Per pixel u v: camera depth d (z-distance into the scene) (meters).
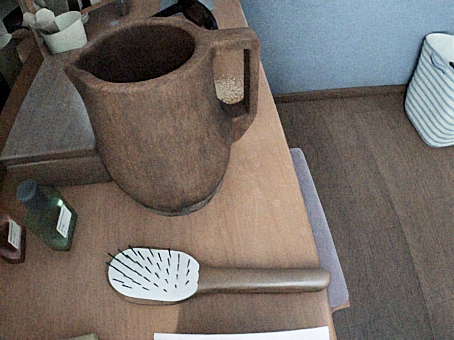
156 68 0.319
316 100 1.497
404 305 0.921
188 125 0.257
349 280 1.001
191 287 0.290
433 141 1.264
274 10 1.116
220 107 0.310
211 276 0.296
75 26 0.456
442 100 1.114
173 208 0.326
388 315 0.910
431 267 0.987
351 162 1.282
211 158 0.294
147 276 0.296
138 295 0.287
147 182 0.280
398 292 0.953
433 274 0.970
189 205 0.330
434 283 0.949
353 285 0.989
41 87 0.404
